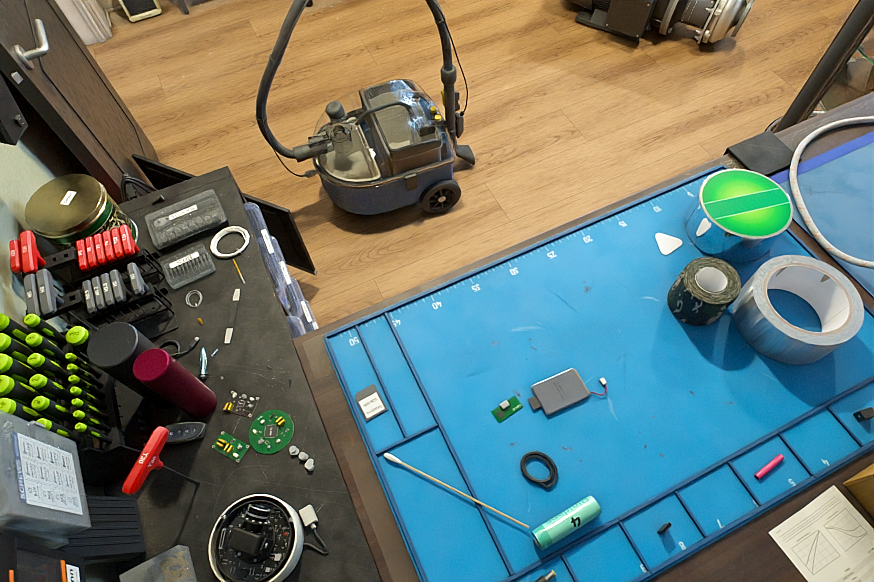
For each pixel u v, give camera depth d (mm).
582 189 2229
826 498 501
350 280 2054
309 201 2254
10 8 1288
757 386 555
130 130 2061
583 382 564
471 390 564
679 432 535
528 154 2336
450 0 2904
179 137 2470
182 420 1014
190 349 1082
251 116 2520
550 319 601
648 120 2408
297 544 867
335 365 581
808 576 471
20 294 1001
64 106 1338
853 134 722
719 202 611
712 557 482
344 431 551
